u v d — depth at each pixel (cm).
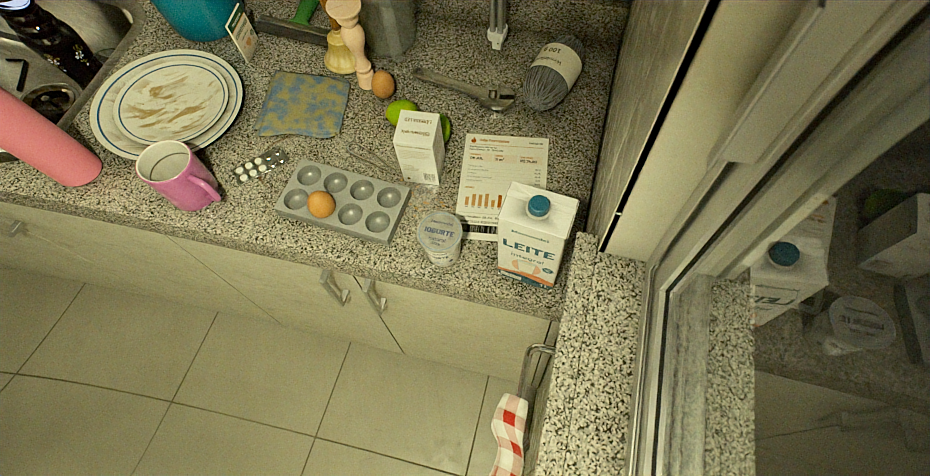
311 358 167.3
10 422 163.7
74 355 171.0
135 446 158.6
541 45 104.3
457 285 82.7
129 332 173.4
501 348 120.2
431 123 82.5
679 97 35.6
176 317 174.9
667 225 50.2
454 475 151.5
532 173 91.4
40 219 113.6
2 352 172.6
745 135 31.4
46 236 125.5
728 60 32.2
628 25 92.1
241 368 166.8
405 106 92.9
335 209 87.0
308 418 159.6
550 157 92.8
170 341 171.5
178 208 89.7
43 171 88.7
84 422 162.3
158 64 102.5
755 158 32.9
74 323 175.5
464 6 104.8
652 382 47.9
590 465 49.2
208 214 89.9
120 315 176.0
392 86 96.9
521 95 99.1
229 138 96.7
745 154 32.8
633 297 56.0
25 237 130.2
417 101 99.3
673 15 40.5
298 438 157.3
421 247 85.8
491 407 158.9
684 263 45.7
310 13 108.0
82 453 158.7
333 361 166.6
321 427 158.3
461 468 152.1
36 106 125.0
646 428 46.4
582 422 50.8
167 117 97.8
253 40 104.8
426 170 87.2
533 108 94.3
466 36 106.0
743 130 31.1
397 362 165.7
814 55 25.8
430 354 145.6
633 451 47.7
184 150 86.6
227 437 158.3
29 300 179.5
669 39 39.7
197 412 161.7
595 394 51.8
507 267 79.3
